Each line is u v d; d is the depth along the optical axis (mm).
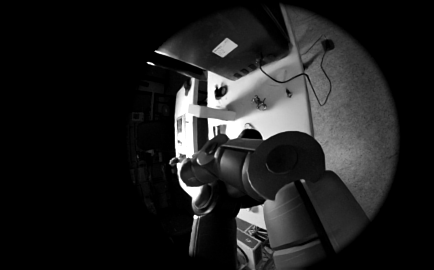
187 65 452
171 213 3547
